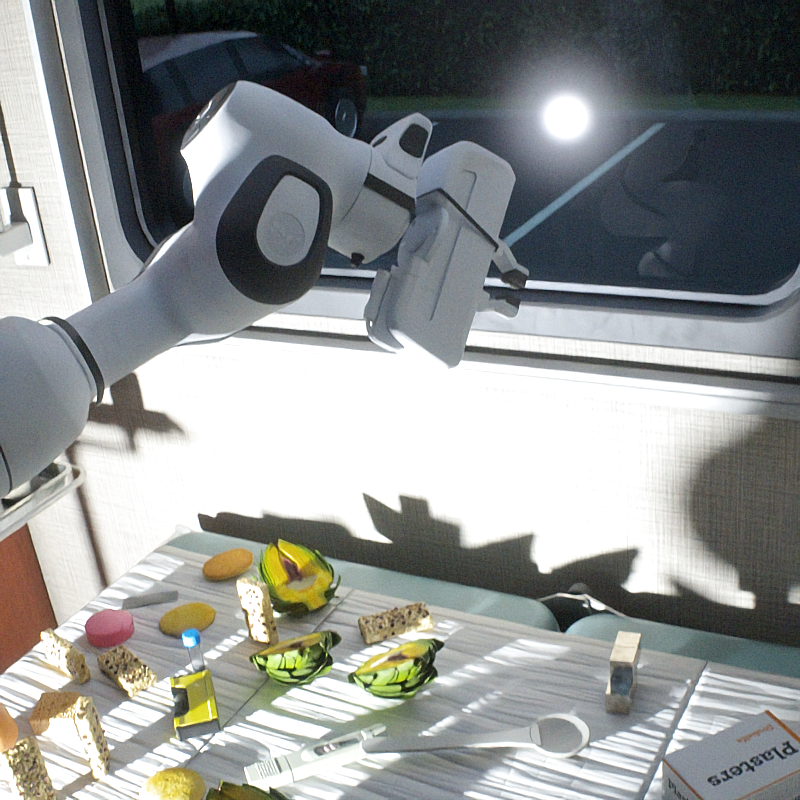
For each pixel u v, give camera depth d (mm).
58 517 1944
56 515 1944
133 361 892
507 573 1506
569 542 1436
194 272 864
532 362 1324
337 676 1307
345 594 1460
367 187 900
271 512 1676
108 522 1878
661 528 1361
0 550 1945
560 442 1382
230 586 1507
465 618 1381
